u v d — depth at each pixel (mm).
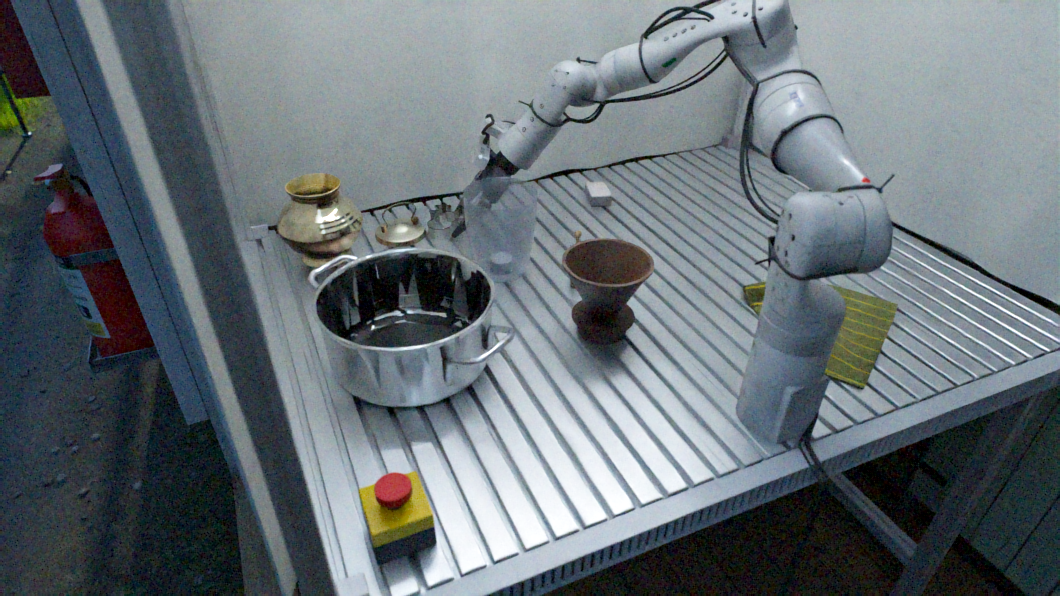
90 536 1762
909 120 1293
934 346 1050
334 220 1171
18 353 2361
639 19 1444
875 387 975
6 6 1244
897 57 1291
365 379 895
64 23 1217
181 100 371
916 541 1753
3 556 1717
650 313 1134
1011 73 1120
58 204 1488
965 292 1170
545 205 1435
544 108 1174
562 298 1174
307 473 842
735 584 1651
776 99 864
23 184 3438
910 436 941
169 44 355
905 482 1809
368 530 746
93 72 1273
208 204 408
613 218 1387
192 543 1743
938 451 1618
